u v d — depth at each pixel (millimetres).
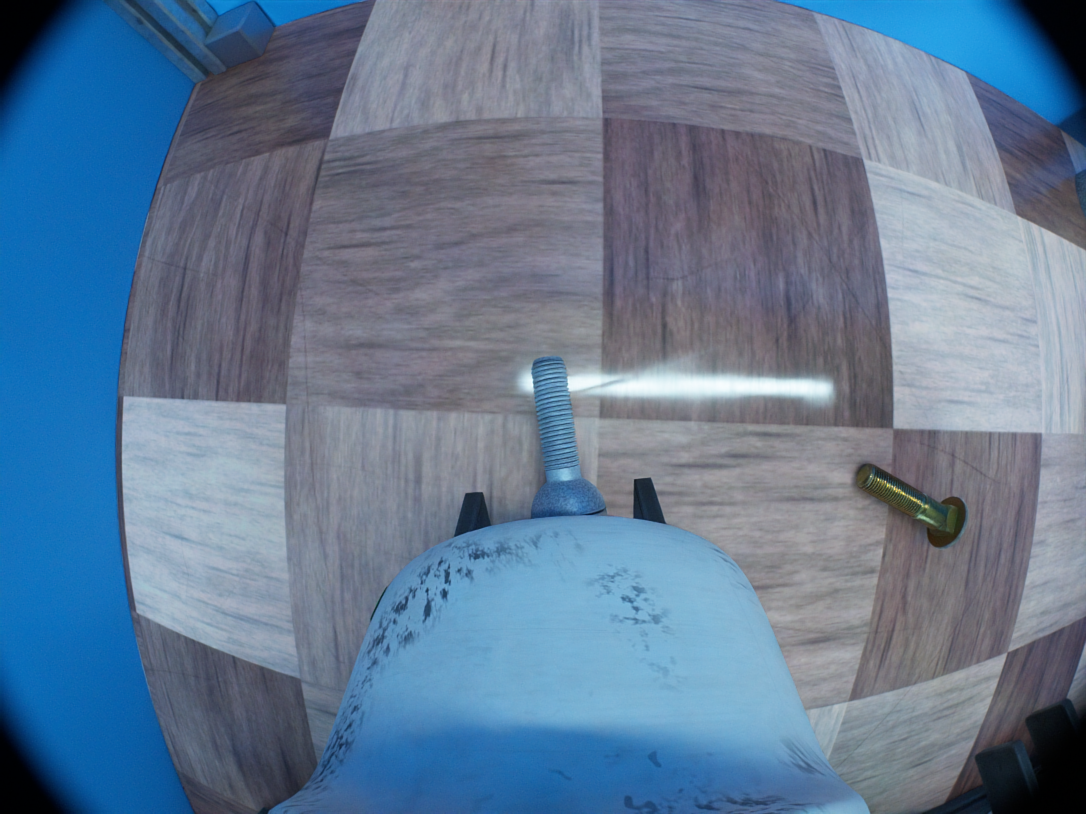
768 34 147
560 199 150
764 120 146
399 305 153
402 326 152
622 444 145
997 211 135
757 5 148
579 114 151
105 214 138
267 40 165
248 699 152
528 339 149
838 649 135
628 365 146
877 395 139
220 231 162
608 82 151
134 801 113
